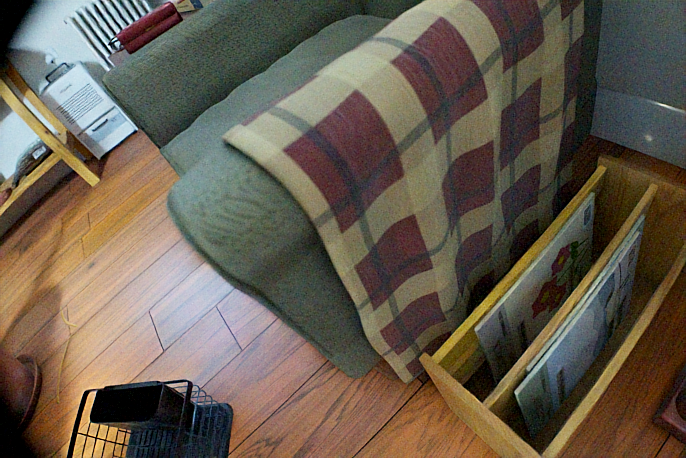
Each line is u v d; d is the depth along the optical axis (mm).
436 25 308
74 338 1109
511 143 446
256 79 761
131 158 1850
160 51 686
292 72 723
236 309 967
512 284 472
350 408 714
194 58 728
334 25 817
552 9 360
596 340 517
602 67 816
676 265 404
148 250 1269
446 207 394
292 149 262
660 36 659
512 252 626
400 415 677
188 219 250
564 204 673
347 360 500
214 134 659
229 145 290
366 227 332
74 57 1840
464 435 621
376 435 667
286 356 832
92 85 1784
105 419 716
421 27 308
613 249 440
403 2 817
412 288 440
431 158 336
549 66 406
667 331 609
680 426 452
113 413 739
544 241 484
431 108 313
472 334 462
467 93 334
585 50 514
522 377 425
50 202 1917
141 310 1085
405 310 458
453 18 312
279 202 266
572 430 342
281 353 841
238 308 967
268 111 290
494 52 334
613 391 584
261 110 298
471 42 317
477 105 348
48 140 1571
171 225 1318
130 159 1846
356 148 281
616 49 758
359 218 317
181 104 754
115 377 950
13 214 1950
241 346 888
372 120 284
